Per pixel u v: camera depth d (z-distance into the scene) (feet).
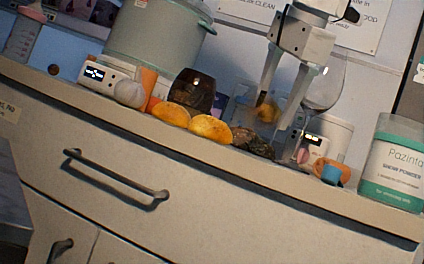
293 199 2.209
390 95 3.950
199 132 2.464
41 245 2.429
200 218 2.279
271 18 4.313
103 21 4.251
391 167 2.249
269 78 2.781
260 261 2.171
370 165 2.337
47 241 2.427
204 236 2.254
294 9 2.514
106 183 2.429
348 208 2.080
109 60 3.252
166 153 2.396
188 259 2.243
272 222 2.203
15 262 1.081
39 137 2.589
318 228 2.153
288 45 2.527
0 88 2.739
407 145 2.246
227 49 4.358
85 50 4.704
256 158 2.355
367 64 4.048
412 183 2.229
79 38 4.757
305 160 3.129
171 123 2.687
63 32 4.825
